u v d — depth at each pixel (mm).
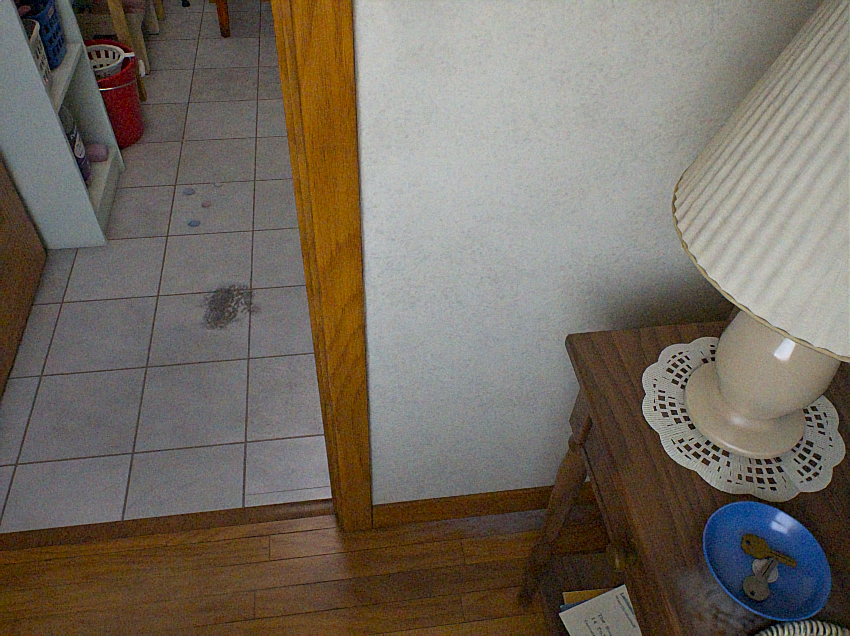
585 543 1490
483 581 1428
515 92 785
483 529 1504
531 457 1390
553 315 1079
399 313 1028
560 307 1067
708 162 588
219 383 1742
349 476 1320
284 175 2326
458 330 1074
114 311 1893
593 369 833
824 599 631
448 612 1384
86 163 2056
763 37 777
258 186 2281
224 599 1387
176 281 1977
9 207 1799
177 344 1822
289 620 1364
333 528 1495
